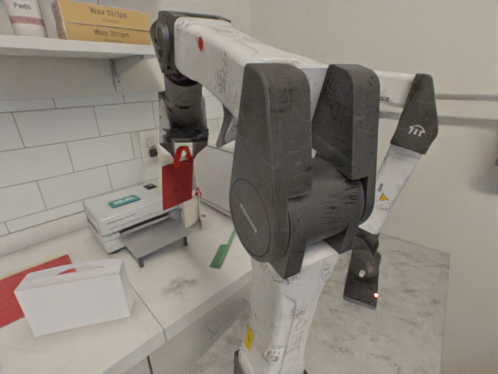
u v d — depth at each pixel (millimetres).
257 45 200
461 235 813
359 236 575
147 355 524
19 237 785
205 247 792
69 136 809
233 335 503
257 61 163
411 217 905
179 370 612
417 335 496
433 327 511
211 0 1020
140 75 913
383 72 466
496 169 712
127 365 496
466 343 892
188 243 812
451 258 851
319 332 505
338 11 891
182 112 413
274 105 133
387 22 798
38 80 730
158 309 582
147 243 727
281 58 173
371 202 187
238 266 710
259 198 157
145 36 742
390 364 448
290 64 150
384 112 875
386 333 501
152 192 869
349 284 606
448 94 695
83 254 769
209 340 662
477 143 725
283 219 150
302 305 215
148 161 988
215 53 219
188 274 684
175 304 594
